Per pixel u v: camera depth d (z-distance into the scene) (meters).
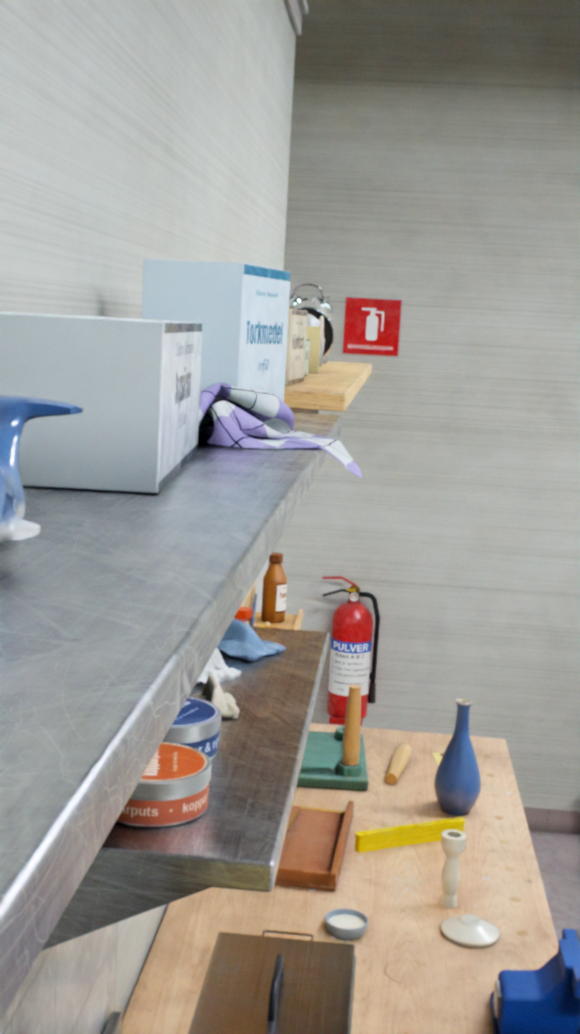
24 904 0.221
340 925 1.958
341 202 4.345
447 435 4.432
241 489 0.751
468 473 4.445
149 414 0.702
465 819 2.449
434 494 4.467
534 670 4.530
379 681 4.590
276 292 1.316
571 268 4.306
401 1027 1.706
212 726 1.008
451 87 4.253
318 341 2.051
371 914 2.030
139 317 1.509
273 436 1.066
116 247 1.364
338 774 2.586
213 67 1.931
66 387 0.701
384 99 4.280
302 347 1.705
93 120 1.230
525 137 4.255
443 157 4.290
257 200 2.606
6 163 0.974
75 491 0.704
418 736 2.936
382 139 4.300
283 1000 1.332
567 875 4.249
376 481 4.480
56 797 0.259
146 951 1.863
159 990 1.766
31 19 1.013
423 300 4.369
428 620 4.538
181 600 0.446
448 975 1.851
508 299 4.341
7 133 0.972
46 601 0.433
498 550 4.476
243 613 2.201
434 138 4.283
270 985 1.361
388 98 4.278
